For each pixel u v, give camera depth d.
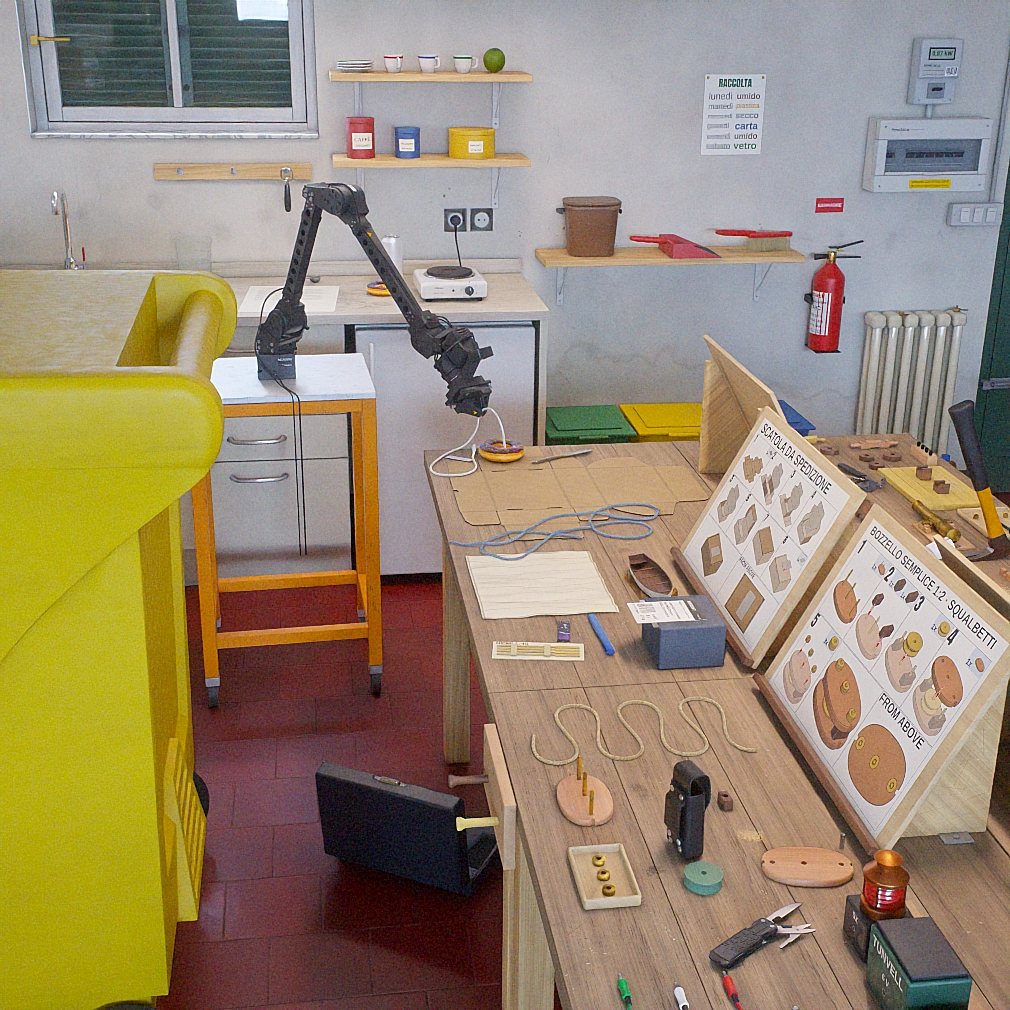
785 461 2.387
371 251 3.311
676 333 4.915
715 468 3.109
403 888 2.975
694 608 2.253
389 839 2.909
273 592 4.408
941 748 1.699
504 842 1.866
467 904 2.926
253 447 4.256
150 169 4.467
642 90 4.602
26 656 2.104
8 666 2.105
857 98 4.714
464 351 3.185
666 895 1.668
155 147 4.446
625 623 2.372
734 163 4.731
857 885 1.689
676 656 2.205
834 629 2.025
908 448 3.295
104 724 2.163
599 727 2.030
